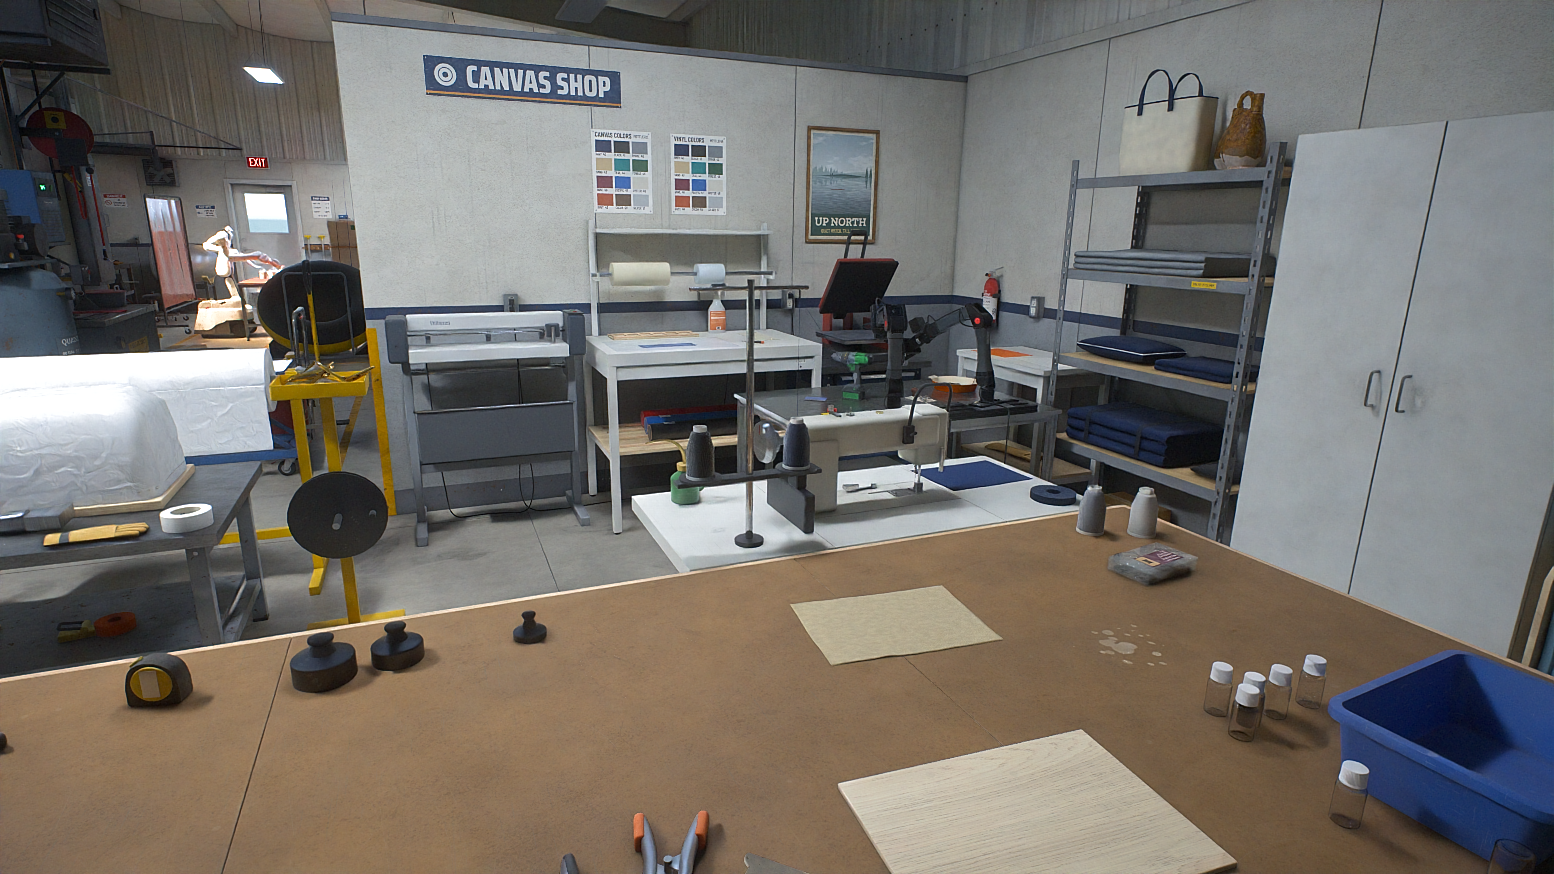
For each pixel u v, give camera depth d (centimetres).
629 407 471.1
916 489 232.4
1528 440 224.6
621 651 144.7
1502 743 121.6
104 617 270.7
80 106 1258.5
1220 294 358.4
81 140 578.9
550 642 147.4
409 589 348.1
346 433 600.0
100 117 1268.9
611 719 124.8
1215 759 117.4
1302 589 173.9
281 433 555.9
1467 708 125.7
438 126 399.1
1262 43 331.1
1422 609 252.9
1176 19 365.2
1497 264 227.6
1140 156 353.5
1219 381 320.7
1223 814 106.4
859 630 153.0
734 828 102.6
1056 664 142.5
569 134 423.4
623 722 124.1
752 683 135.2
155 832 100.5
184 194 1334.4
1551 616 225.4
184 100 1306.2
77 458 250.3
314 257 1427.4
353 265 1099.5
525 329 438.1
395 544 396.2
